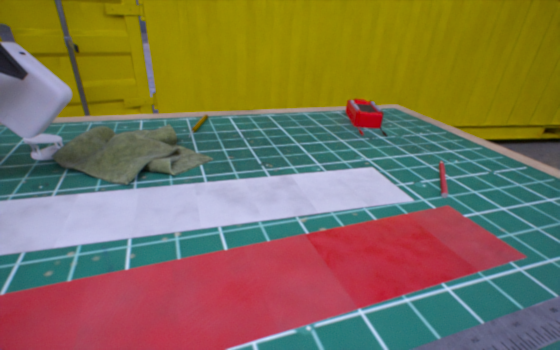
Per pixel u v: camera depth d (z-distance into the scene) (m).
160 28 2.180
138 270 0.309
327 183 0.490
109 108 2.334
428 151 0.636
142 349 0.238
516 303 0.299
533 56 2.862
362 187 0.484
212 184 0.467
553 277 0.333
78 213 0.386
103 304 0.272
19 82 0.368
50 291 0.281
